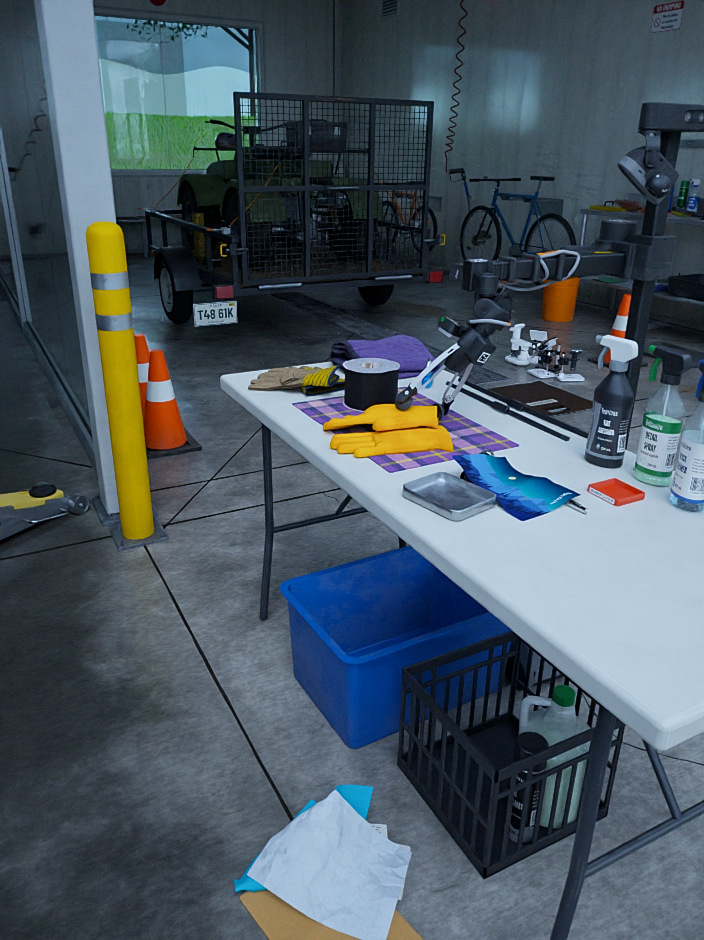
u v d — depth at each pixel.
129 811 1.591
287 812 1.593
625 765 1.730
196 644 2.127
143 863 1.476
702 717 0.837
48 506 2.771
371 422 1.582
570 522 1.251
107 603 2.313
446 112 8.442
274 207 4.975
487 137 7.901
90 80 2.285
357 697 1.689
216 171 6.480
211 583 2.427
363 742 1.762
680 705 0.839
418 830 1.557
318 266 5.849
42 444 3.533
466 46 7.945
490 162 7.928
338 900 1.394
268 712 1.876
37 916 1.372
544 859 1.498
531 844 1.494
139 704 1.896
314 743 1.780
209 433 3.698
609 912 1.396
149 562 2.544
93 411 2.676
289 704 1.904
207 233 5.355
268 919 1.369
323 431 1.637
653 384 4.587
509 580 1.079
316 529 2.781
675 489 1.300
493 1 7.469
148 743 1.773
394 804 1.617
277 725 1.834
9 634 2.160
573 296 6.175
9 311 6.333
